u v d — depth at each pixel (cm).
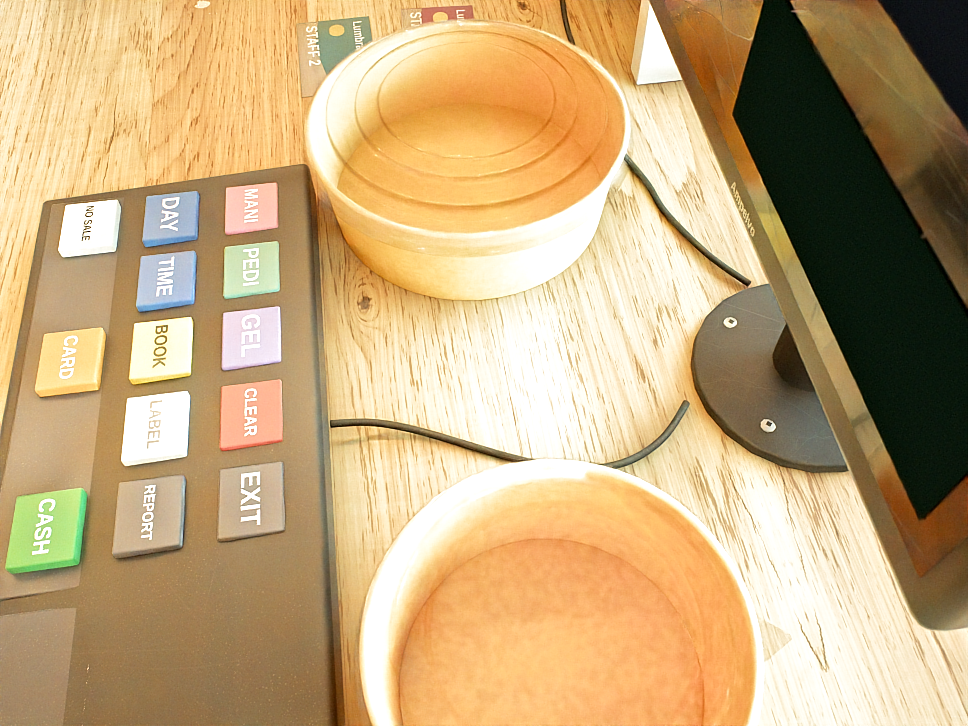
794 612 40.2
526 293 50.8
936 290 23.2
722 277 51.4
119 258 49.2
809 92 28.7
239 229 49.7
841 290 28.3
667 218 53.7
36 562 38.6
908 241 24.2
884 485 27.3
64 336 45.5
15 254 52.7
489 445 45.2
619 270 51.7
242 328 45.7
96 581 38.6
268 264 48.2
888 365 26.0
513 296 50.7
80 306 47.3
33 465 41.9
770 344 47.2
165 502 40.1
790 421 44.7
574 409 46.4
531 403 46.6
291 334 45.6
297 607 37.5
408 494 43.7
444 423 45.9
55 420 43.3
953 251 22.4
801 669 38.8
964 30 20.8
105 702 35.7
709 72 37.4
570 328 49.4
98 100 60.6
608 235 53.3
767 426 44.5
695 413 46.2
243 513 39.8
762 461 44.6
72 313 47.1
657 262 52.1
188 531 39.7
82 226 49.8
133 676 36.2
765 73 31.8
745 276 51.4
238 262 48.2
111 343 45.9
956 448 23.2
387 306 50.3
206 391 43.9
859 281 27.1
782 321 48.1
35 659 36.8
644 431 45.6
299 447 41.8
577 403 46.6
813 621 40.0
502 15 65.8
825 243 28.9
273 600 37.7
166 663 36.5
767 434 44.5
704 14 37.2
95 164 57.1
